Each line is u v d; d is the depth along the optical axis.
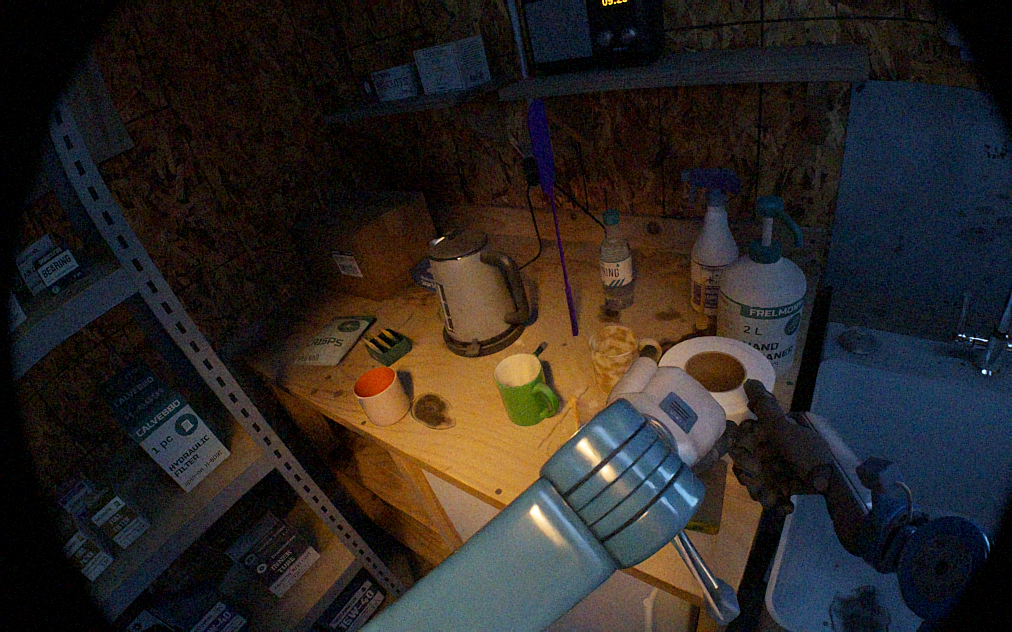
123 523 0.657
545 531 0.256
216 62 1.022
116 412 0.707
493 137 1.124
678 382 0.436
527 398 0.695
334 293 1.285
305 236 1.203
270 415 1.335
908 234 0.782
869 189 0.780
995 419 0.632
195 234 1.075
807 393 1.122
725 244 0.785
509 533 0.260
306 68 1.219
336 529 0.963
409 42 1.162
